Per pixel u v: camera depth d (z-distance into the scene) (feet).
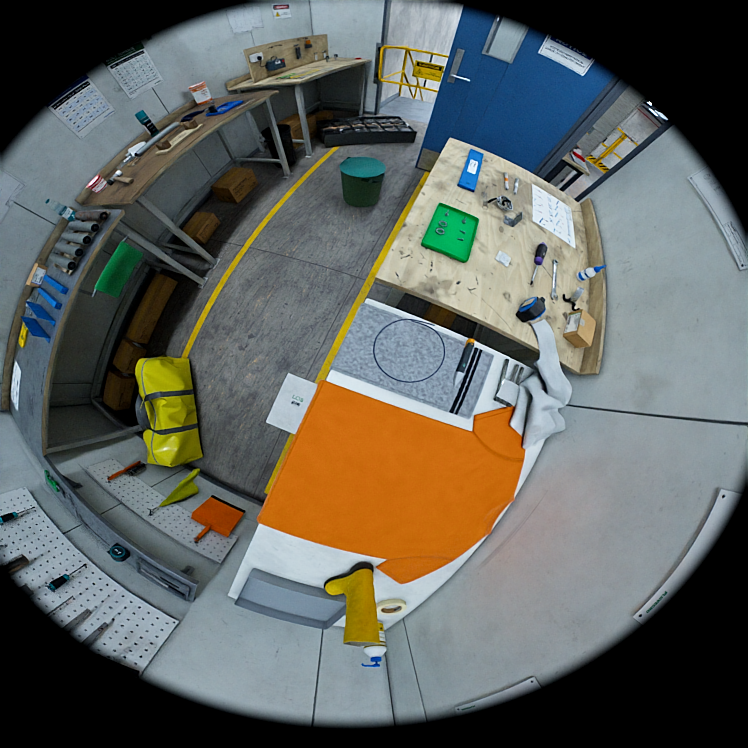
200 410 4.297
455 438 1.696
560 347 1.580
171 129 1.814
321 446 1.692
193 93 1.630
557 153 2.396
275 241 4.625
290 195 4.759
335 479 1.668
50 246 1.659
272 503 1.636
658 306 0.828
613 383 1.189
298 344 4.420
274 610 1.457
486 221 1.682
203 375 4.362
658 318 0.828
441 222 1.661
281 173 4.853
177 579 1.224
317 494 1.654
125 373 4.283
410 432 1.702
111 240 2.812
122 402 3.998
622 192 1.014
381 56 2.253
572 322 1.514
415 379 1.739
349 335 1.759
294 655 0.852
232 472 4.183
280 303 4.491
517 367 1.721
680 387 0.568
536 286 1.627
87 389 3.711
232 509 3.221
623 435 0.928
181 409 3.695
